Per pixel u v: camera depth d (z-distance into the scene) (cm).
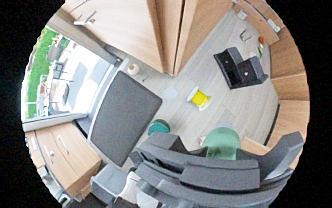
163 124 37.7
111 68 64.4
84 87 134.3
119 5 5.9
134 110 44.2
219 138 11.8
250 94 41.4
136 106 44.1
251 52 38.5
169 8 6.3
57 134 25.9
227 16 37.9
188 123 44.0
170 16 7.8
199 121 43.7
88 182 33.9
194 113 43.6
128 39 19.0
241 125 42.6
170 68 28.9
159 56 20.6
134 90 43.8
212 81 42.4
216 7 8.1
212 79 42.4
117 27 13.8
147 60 30.1
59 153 18.9
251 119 42.0
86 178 29.1
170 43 14.7
